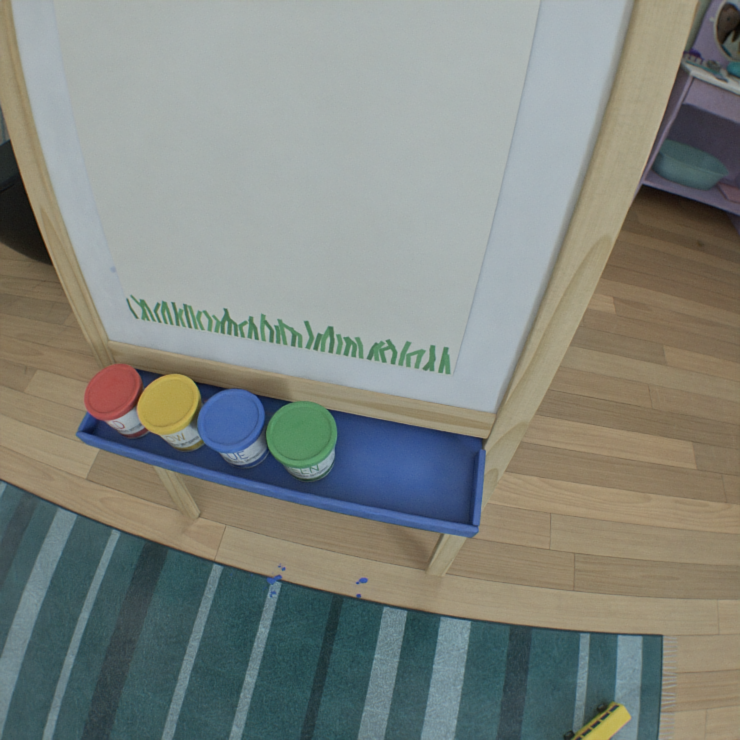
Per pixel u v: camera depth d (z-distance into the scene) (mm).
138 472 883
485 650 705
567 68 224
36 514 799
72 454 894
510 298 350
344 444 480
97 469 879
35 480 848
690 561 793
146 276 405
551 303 339
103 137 304
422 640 716
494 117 254
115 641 673
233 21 234
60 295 1188
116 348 491
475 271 338
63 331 1105
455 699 655
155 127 294
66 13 229
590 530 843
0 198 871
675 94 1172
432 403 455
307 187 314
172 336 462
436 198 302
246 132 290
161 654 671
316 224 335
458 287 351
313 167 302
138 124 294
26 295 1189
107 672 637
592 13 196
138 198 343
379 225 326
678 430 985
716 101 1102
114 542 785
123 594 727
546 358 379
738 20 1027
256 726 614
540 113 247
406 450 478
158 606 722
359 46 238
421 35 227
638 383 1066
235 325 429
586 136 250
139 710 605
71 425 937
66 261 404
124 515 825
